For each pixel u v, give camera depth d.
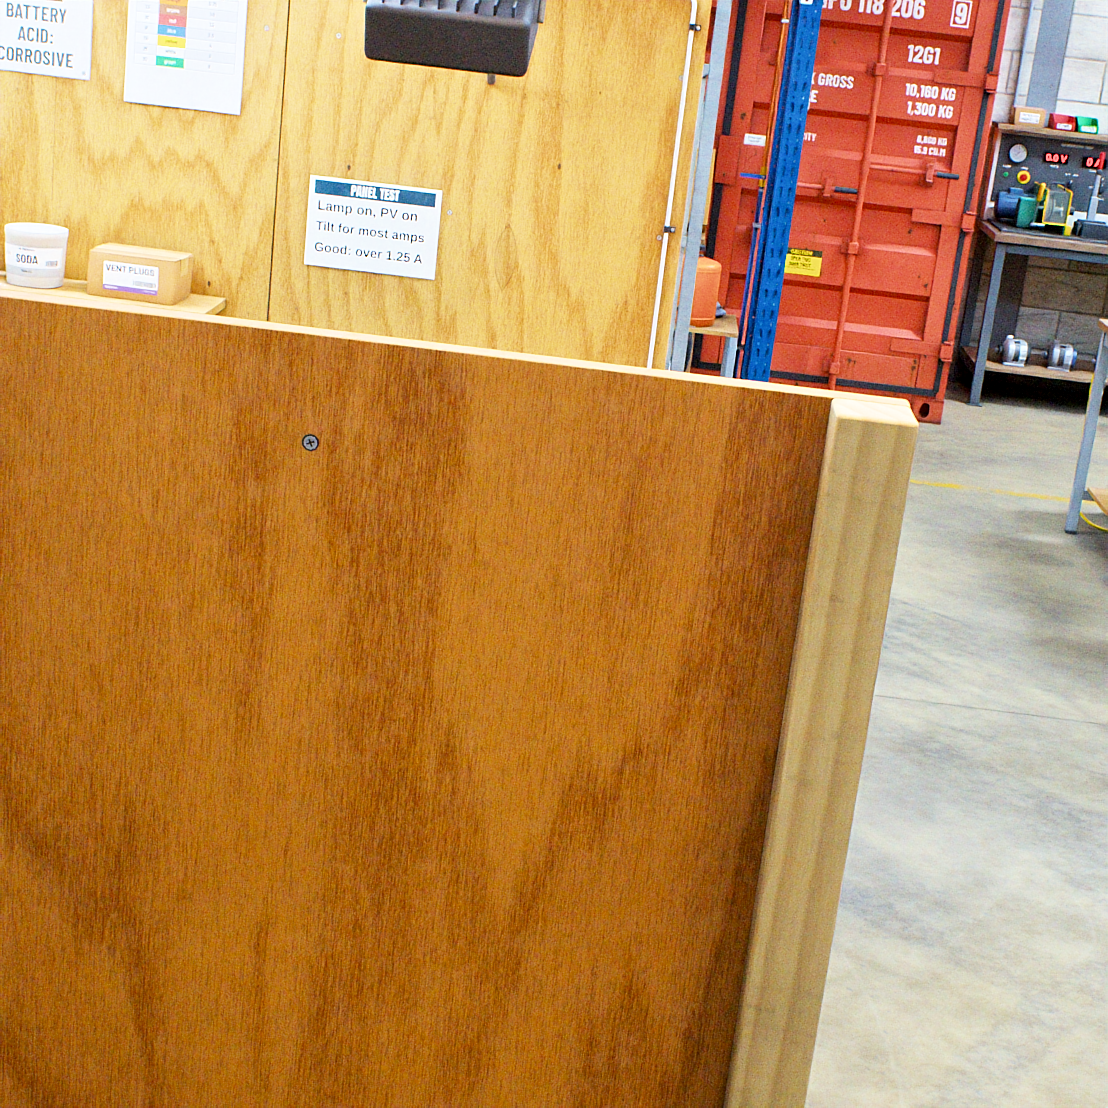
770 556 1.150
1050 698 5.975
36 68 3.561
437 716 1.192
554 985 1.238
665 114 3.518
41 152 3.606
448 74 3.522
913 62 9.236
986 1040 3.950
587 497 1.147
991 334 10.835
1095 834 5.013
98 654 1.194
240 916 1.238
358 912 1.232
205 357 1.138
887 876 4.635
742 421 1.129
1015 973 4.239
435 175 3.574
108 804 1.222
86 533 1.172
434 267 3.619
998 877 4.699
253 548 1.169
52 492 1.167
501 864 1.217
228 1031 1.262
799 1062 1.193
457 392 1.134
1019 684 6.067
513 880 1.220
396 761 1.202
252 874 1.230
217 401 1.145
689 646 1.169
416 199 3.586
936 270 9.468
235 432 1.149
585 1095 1.259
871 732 5.530
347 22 3.507
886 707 5.739
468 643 1.177
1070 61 10.400
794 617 1.160
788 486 1.138
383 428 1.143
